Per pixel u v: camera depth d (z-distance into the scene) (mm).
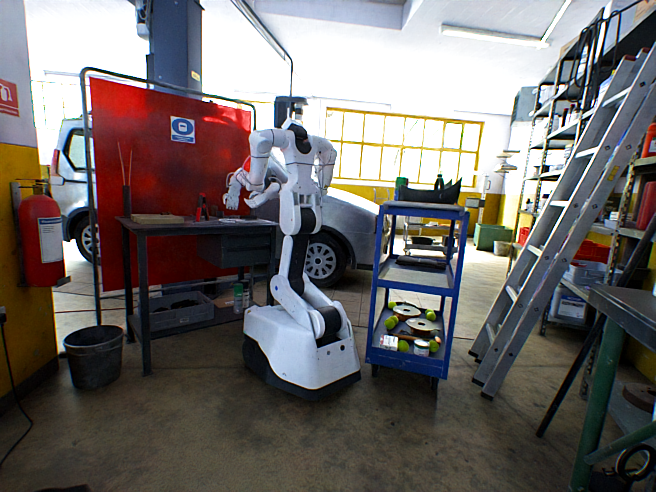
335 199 3465
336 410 1684
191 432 1478
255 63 5883
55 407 1581
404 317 2366
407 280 1946
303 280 2028
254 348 1944
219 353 2167
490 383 1823
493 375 1811
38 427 1452
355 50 5064
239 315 2300
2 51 1432
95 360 1700
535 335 2770
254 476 1277
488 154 8575
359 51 5092
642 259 2224
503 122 8462
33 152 1628
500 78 5869
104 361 1730
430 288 1735
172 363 2017
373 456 1408
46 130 7261
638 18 1833
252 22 4380
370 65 5638
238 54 5515
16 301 1558
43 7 4327
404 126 8308
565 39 4312
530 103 5550
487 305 3458
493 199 8827
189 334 2405
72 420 1505
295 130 1811
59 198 3897
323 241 3572
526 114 5592
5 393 1516
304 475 1295
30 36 5304
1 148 1445
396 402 1778
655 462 1224
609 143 1509
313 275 3656
